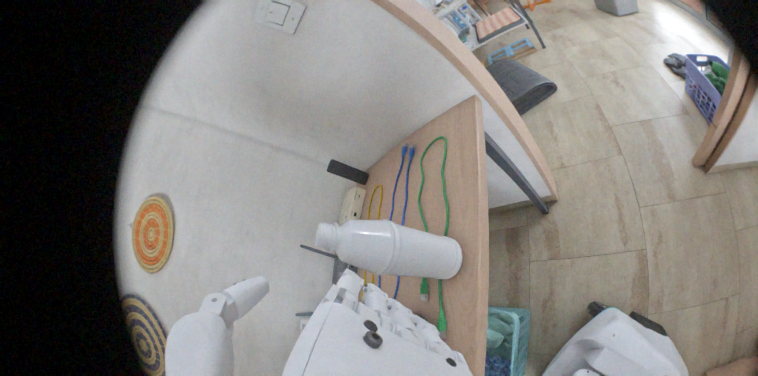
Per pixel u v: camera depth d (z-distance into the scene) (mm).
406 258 210
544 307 824
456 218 317
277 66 190
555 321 769
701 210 352
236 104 217
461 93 361
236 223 343
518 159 602
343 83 301
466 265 284
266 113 304
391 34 209
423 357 62
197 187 211
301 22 123
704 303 277
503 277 1007
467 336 255
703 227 340
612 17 554
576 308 721
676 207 459
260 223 415
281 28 110
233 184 331
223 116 222
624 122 657
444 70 300
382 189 528
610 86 700
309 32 152
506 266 1010
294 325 453
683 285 387
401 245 204
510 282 974
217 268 270
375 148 558
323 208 609
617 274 629
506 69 1077
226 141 286
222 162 286
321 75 262
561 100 934
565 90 917
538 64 1083
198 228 220
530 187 685
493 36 1034
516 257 983
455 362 73
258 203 411
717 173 261
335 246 167
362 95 347
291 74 228
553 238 871
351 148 545
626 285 589
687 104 336
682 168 430
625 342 317
